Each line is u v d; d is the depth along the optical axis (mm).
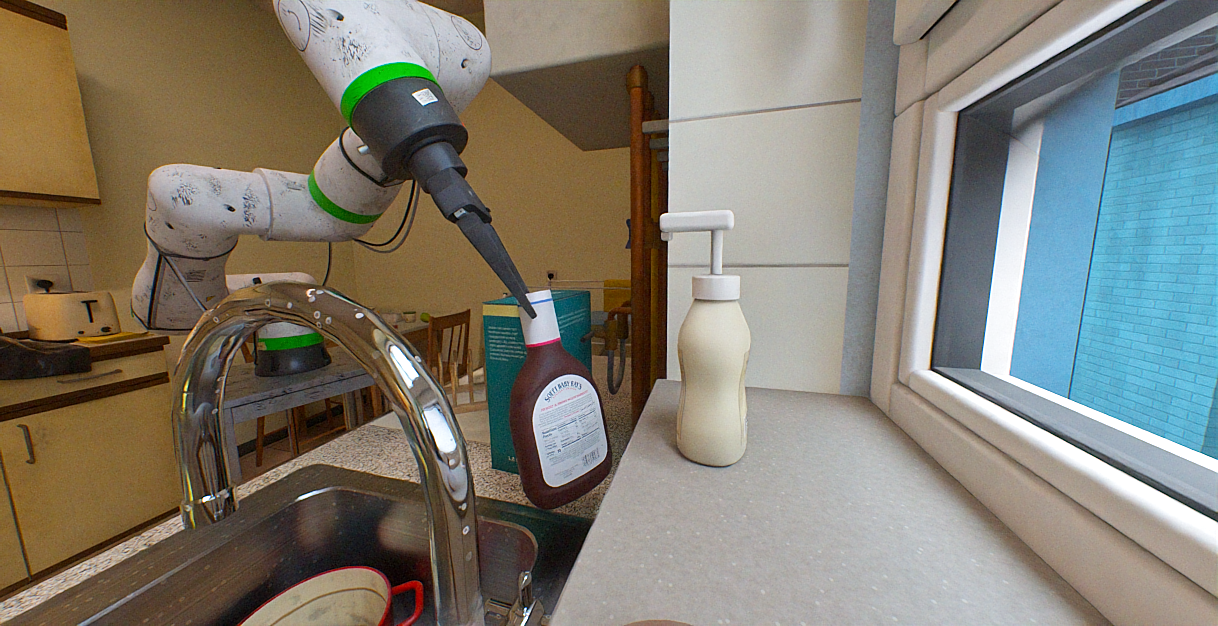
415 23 388
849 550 169
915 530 181
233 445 745
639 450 258
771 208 355
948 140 264
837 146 333
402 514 463
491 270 2546
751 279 369
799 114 338
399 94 341
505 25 513
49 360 1224
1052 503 162
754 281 369
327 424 2633
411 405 166
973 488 210
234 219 566
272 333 877
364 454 573
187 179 520
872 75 319
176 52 1916
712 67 354
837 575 156
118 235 1744
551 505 380
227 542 400
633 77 504
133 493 1439
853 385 355
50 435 1254
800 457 247
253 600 419
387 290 2836
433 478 166
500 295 2551
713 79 355
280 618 421
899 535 178
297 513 465
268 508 448
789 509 197
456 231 2586
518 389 385
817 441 268
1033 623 135
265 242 2318
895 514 192
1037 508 169
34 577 1230
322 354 975
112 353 1368
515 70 519
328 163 583
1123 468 151
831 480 222
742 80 348
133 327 1797
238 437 2209
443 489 167
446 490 168
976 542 173
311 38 332
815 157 339
